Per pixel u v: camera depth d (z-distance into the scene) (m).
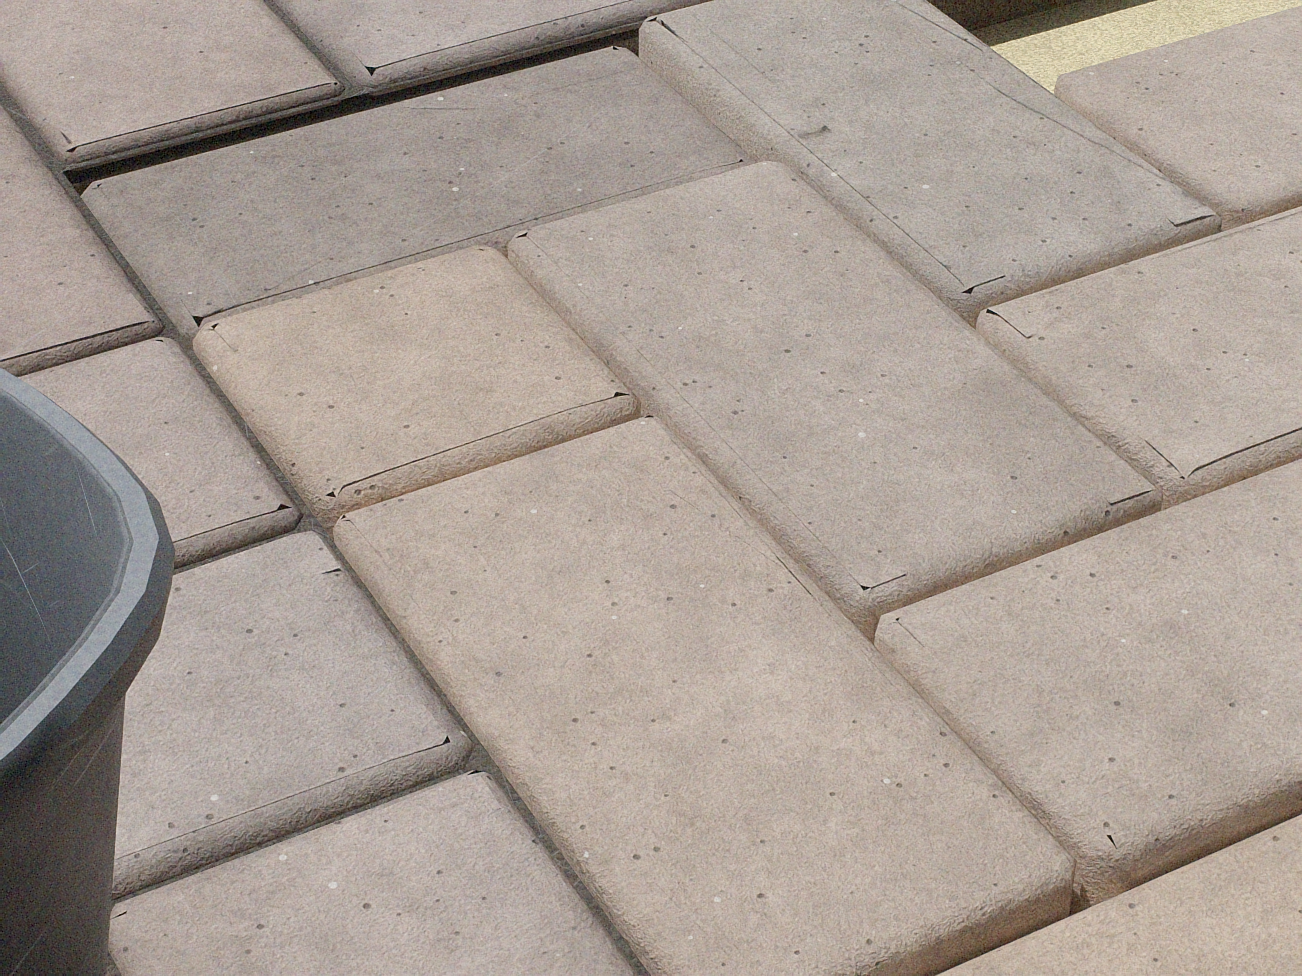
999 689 0.724
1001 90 0.986
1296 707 0.719
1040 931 0.666
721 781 0.695
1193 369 0.845
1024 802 0.700
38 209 0.918
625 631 0.742
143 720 0.713
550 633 0.742
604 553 0.770
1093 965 0.654
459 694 0.725
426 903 0.661
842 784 0.695
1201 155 0.950
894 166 0.943
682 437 0.824
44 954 0.509
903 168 0.942
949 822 0.684
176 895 0.663
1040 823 0.687
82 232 0.907
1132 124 0.967
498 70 1.019
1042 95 0.984
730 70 0.997
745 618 0.747
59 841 0.496
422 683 0.728
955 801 0.690
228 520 0.781
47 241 0.902
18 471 0.543
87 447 0.523
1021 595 0.756
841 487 0.795
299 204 0.935
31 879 0.490
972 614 0.749
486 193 0.942
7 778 0.453
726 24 1.026
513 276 0.886
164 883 0.673
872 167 0.942
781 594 0.756
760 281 0.883
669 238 0.904
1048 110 0.975
